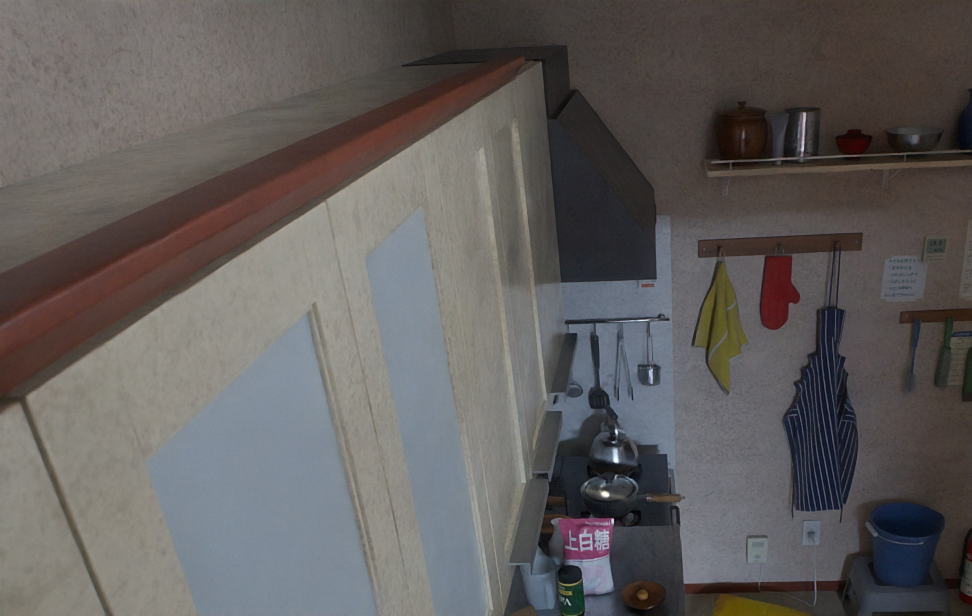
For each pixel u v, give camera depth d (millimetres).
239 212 494
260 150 904
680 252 3046
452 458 1068
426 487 948
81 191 745
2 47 807
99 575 386
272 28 1398
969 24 2693
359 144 701
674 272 3080
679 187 2941
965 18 2685
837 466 3329
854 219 2987
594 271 2296
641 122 2845
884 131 2850
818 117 2713
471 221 1230
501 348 1424
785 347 3212
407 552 845
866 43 2725
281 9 1434
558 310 2210
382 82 1646
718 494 3522
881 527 3480
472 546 1164
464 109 1195
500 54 2337
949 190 2938
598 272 2297
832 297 3119
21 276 363
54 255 393
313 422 650
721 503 3543
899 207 2966
